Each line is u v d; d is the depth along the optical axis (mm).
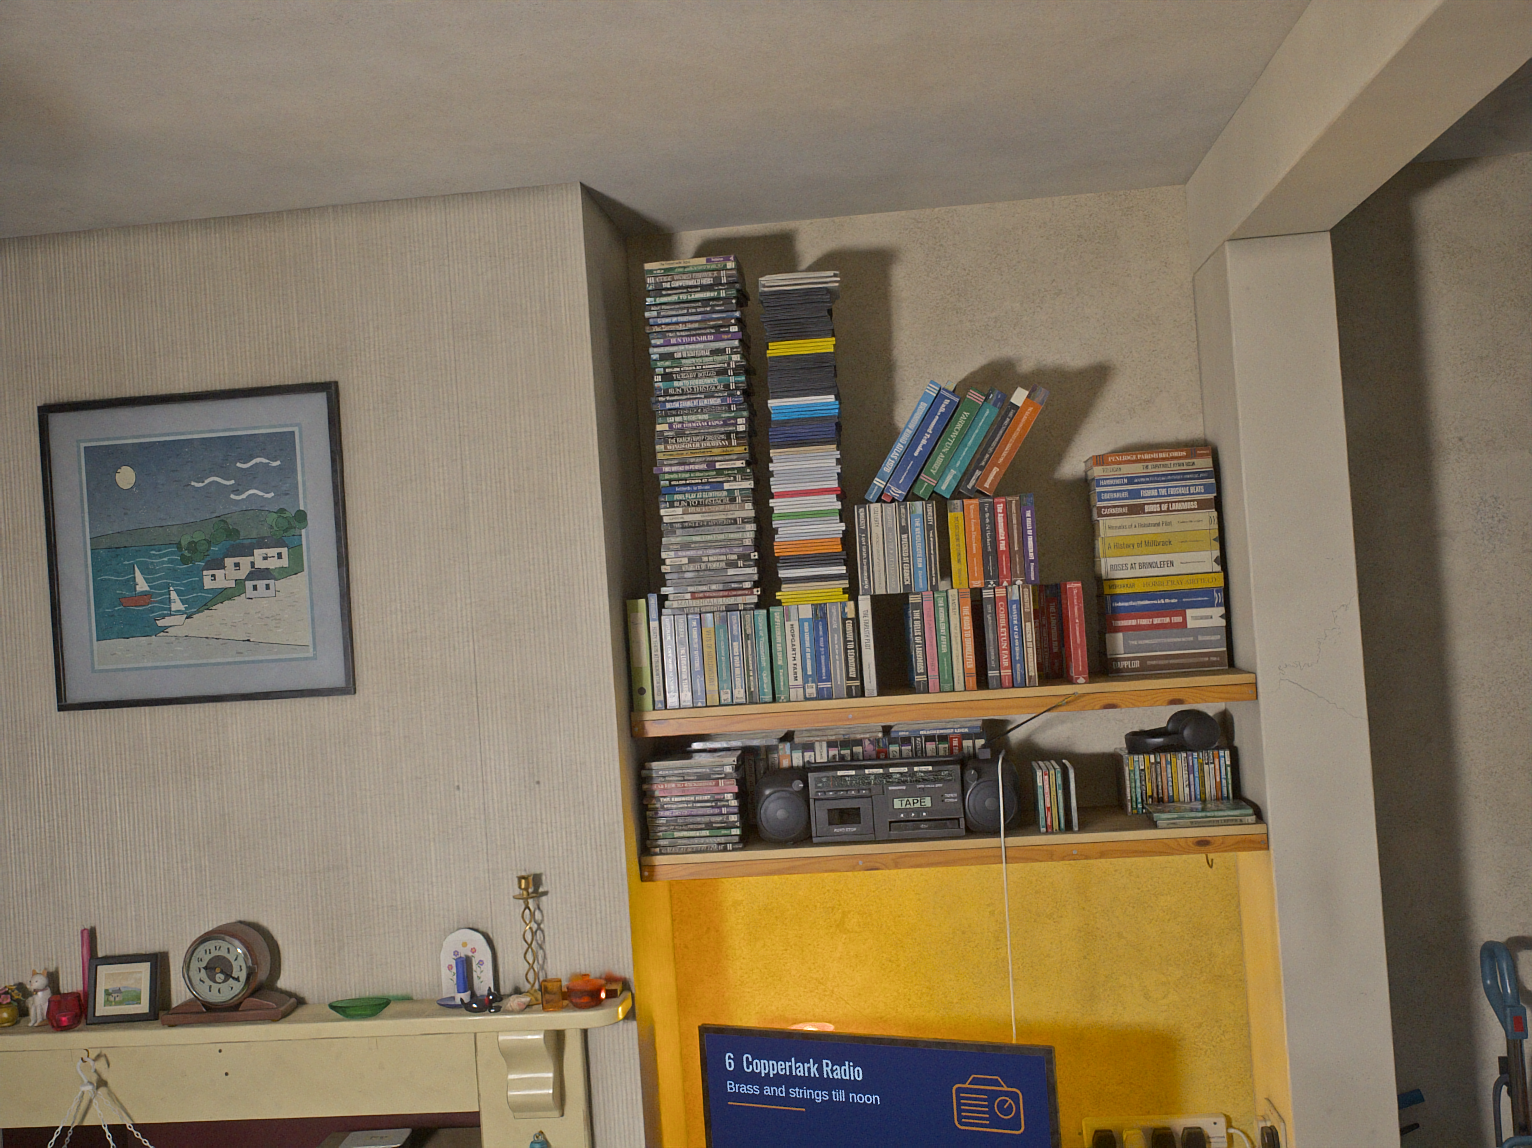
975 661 3145
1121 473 3082
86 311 2998
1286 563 2876
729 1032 3008
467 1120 3368
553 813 2891
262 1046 2908
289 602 2939
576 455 2895
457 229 2924
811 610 2999
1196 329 3230
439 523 2920
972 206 3292
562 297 2901
